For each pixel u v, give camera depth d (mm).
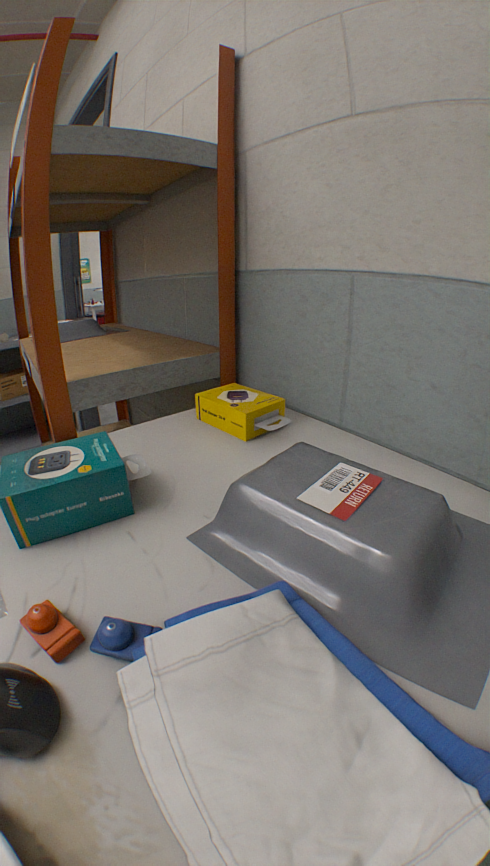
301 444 352
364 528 230
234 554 267
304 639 175
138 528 295
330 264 430
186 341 725
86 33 826
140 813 83
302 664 163
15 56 788
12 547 255
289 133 399
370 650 180
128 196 690
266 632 175
